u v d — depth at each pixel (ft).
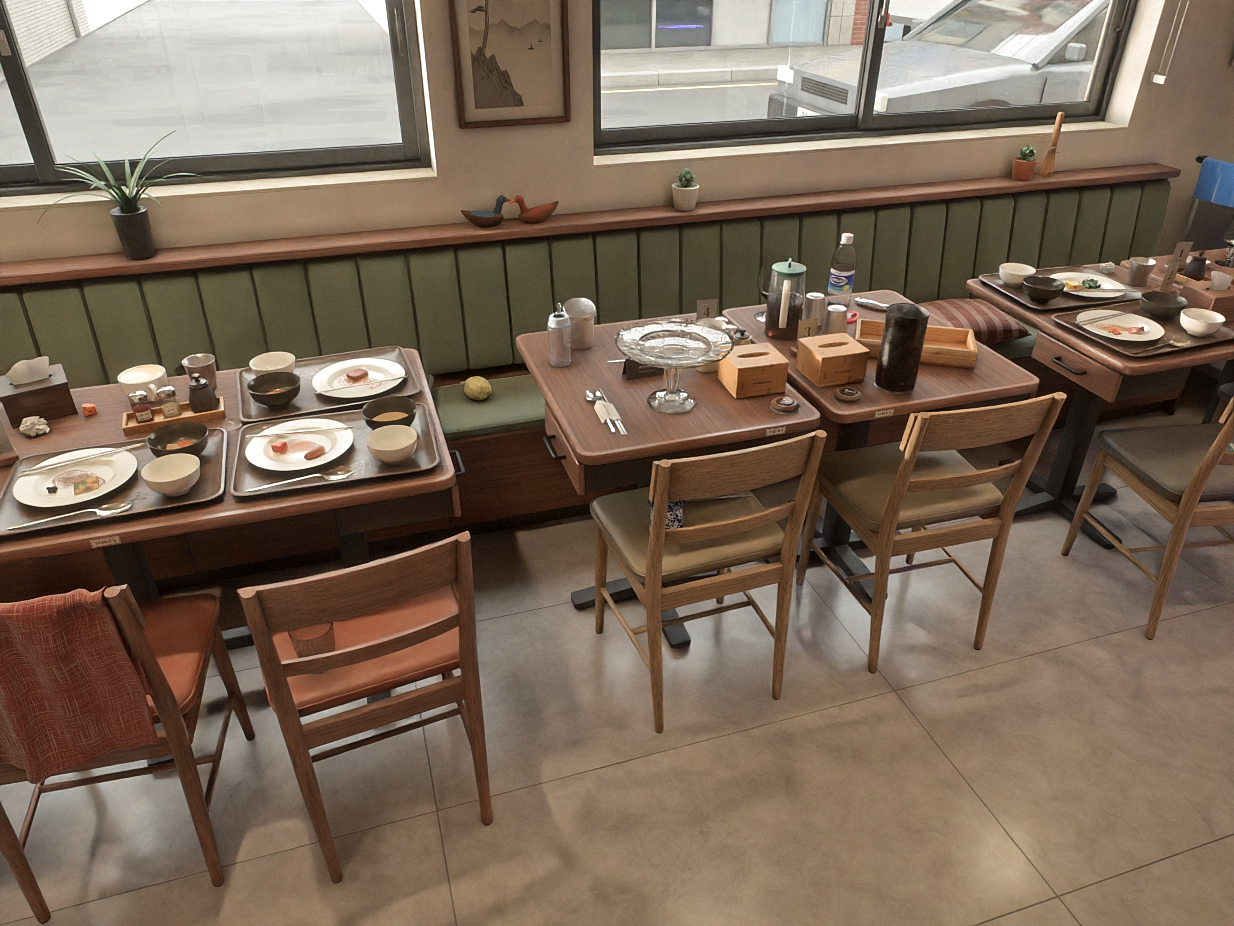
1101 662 7.834
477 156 8.764
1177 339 8.008
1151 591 8.674
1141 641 8.066
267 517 5.691
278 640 5.906
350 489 5.858
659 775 6.777
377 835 6.323
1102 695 7.498
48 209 7.848
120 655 4.833
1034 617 8.342
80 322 8.023
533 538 9.390
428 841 6.282
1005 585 8.746
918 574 8.890
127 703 4.990
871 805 6.552
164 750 5.443
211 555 8.413
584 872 6.081
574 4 8.336
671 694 7.491
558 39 8.424
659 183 9.496
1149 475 7.788
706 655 7.893
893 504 6.860
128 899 5.902
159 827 6.373
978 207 10.501
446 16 8.053
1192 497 7.390
